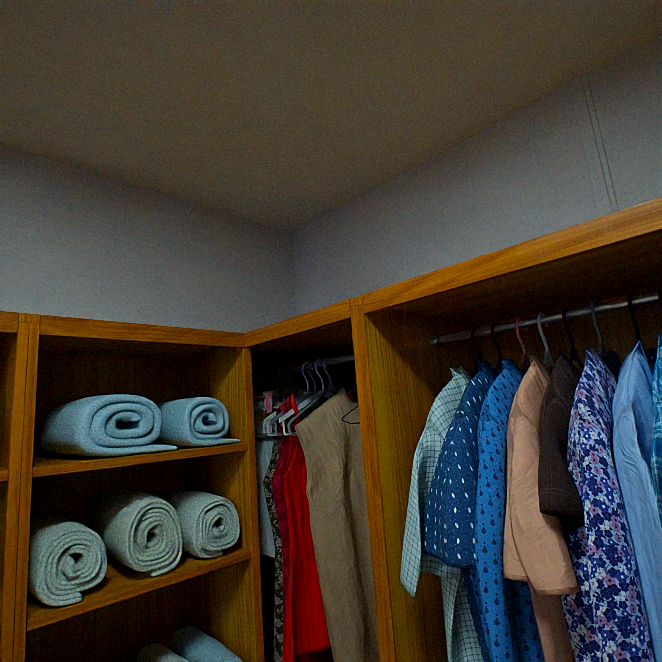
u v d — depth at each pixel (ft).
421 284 2.702
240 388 4.059
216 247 5.623
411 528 2.506
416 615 2.816
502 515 2.258
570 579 1.937
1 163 4.074
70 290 4.298
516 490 2.149
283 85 3.660
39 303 4.084
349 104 3.949
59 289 4.229
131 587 3.016
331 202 5.775
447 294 2.971
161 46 3.179
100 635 3.875
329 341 4.534
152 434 3.414
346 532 3.669
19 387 2.774
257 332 3.936
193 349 4.400
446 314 3.625
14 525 2.618
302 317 3.500
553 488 2.012
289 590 3.650
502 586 2.157
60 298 4.220
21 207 4.126
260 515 4.326
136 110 3.812
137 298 4.763
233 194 5.378
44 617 2.637
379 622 2.711
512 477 2.181
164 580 3.176
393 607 2.681
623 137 3.525
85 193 4.579
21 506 2.661
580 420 2.125
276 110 3.956
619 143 3.543
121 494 3.684
